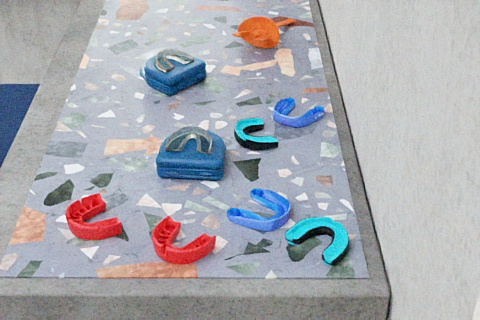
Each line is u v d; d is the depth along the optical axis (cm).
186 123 98.8
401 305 68.8
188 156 86.7
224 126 98.1
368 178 86.0
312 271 74.2
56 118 100.5
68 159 91.6
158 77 104.6
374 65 82.4
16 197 85.4
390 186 73.8
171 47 118.9
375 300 72.1
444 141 54.7
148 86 107.7
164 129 97.5
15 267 74.9
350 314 73.3
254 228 79.7
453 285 52.4
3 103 182.8
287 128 97.5
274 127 97.8
